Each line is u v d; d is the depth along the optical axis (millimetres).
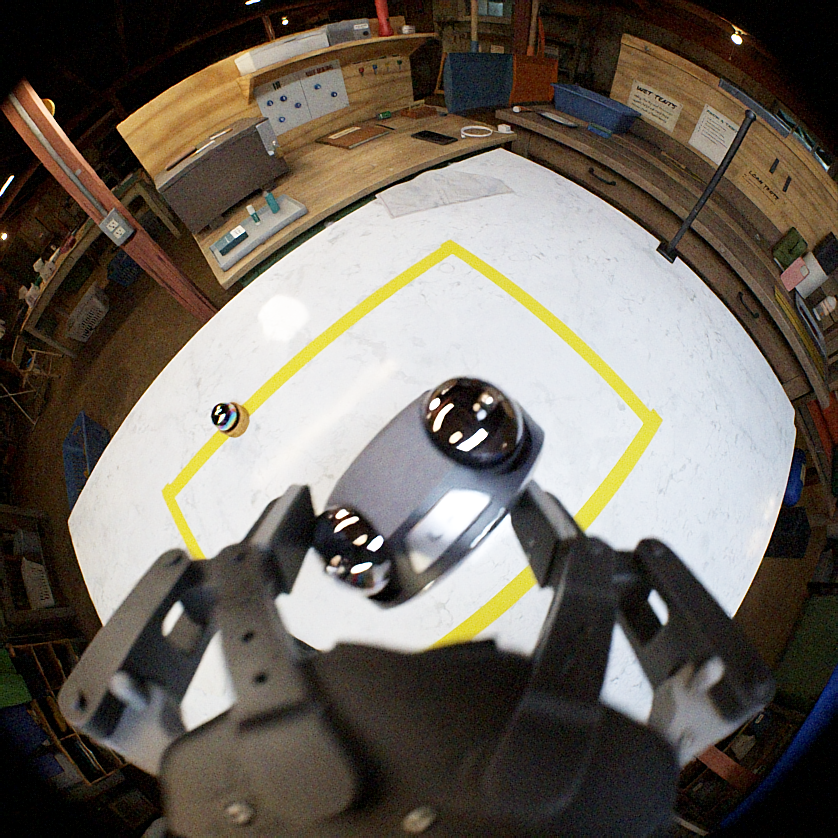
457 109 834
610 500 392
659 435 410
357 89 677
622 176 629
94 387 1565
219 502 446
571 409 439
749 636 640
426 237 568
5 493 1420
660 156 618
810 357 322
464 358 478
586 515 391
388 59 586
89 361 1680
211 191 552
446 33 1502
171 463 476
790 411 364
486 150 775
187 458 475
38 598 714
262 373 507
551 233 552
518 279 517
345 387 482
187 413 503
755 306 484
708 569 324
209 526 435
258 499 442
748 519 329
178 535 434
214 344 543
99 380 1574
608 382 445
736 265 451
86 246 1199
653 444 407
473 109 855
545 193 602
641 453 406
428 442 88
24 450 1600
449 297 515
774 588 685
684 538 352
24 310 1483
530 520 88
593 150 598
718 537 337
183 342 1514
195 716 309
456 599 377
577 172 762
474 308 505
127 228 500
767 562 768
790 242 318
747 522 328
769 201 330
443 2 972
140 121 299
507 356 473
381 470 89
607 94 1180
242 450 469
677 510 369
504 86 788
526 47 599
